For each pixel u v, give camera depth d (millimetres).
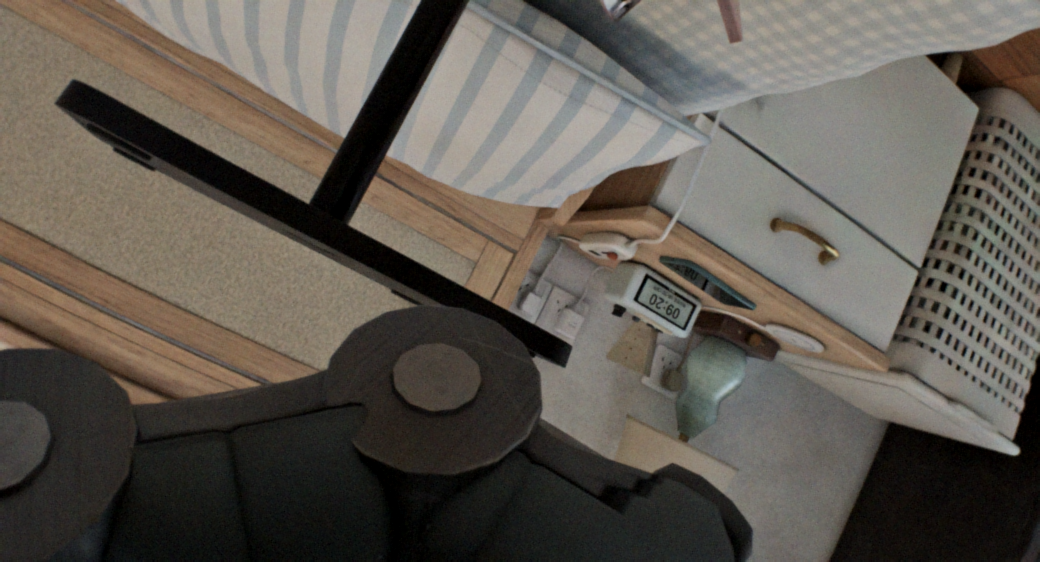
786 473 1540
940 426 1245
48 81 852
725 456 1480
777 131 992
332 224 130
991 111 1190
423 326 61
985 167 1160
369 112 167
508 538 51
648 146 539
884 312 1081
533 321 1303
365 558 53
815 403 1557
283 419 51
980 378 1145
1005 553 1255
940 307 1117
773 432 1521
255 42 579
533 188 712
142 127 115
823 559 1594
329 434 51
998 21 351
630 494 54
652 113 521
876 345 1079
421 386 55
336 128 740
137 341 901
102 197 884
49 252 862
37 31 843
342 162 165
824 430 1571
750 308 1055
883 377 1119
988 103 1201
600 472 56
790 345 1217
